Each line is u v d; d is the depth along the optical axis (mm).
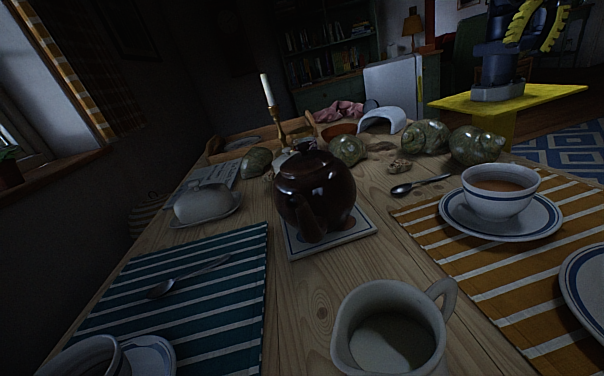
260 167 734
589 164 1641
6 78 957
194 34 2513
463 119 2930
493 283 280
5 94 971
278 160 599
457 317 259
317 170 362
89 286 868
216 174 828
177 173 1752
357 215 439
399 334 210
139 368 280
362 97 2647
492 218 346
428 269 319
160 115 1753
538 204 352
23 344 645
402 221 408
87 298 848
